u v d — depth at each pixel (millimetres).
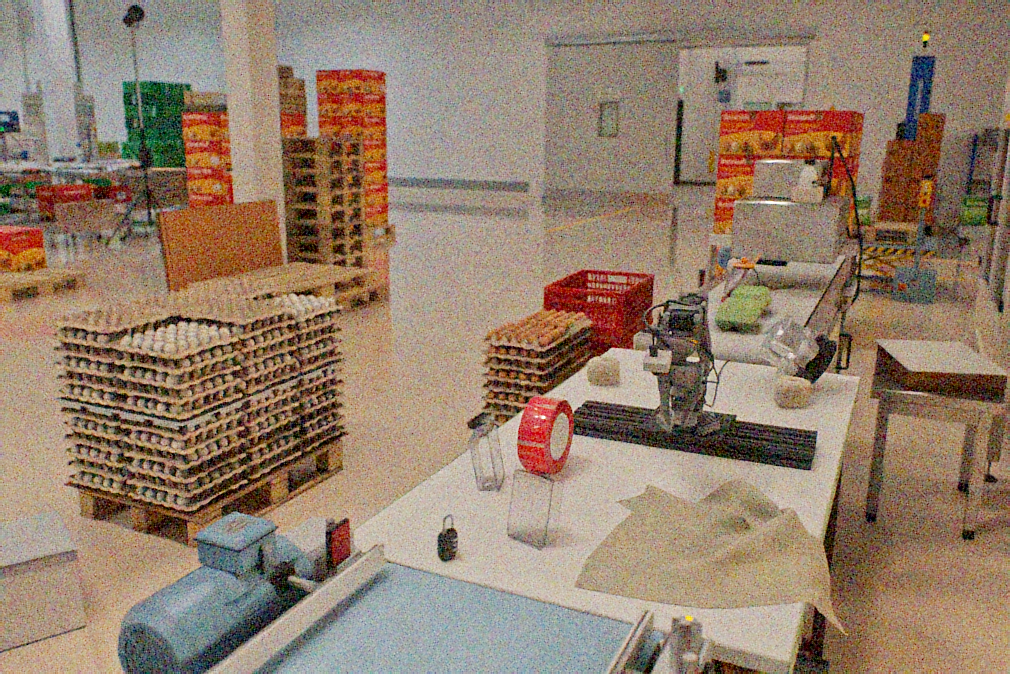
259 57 6900
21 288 7376
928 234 11327
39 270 7556
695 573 1057
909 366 3032
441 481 1380
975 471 2981
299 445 3386
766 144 5400
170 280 6163
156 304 3235
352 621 953
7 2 21604
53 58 12601
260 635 855
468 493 1336
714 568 1061
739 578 1077
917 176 11168
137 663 885
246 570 955
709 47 14840
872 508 3156
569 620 958
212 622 888
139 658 880
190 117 8932
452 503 1300
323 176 7303
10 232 7329
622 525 1230
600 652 900
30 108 17846
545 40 15935
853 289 2948
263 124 7027
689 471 1430
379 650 900
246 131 6950
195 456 2842
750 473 1424
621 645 845
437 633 932
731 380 1949
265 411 3177
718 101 21390
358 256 7956
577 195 16335
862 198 7909
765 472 1428
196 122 8904
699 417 1536
